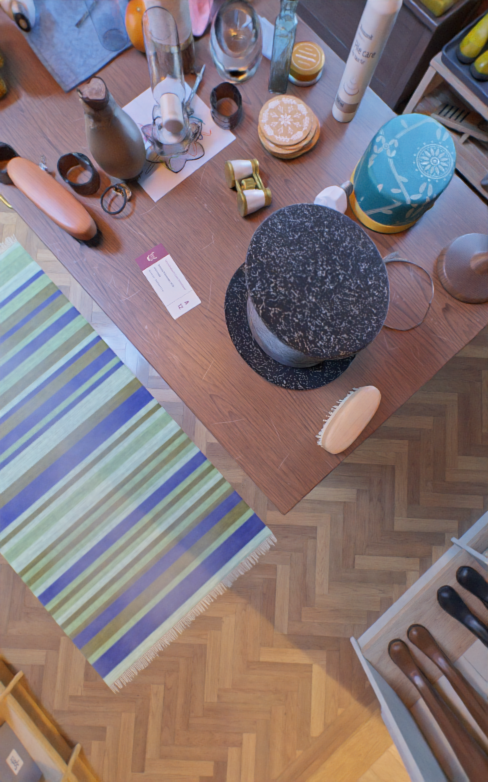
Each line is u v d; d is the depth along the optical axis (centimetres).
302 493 43.1
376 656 117.6
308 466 43.4
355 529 130.1
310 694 124.6
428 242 46.3
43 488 129.5
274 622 126.7
